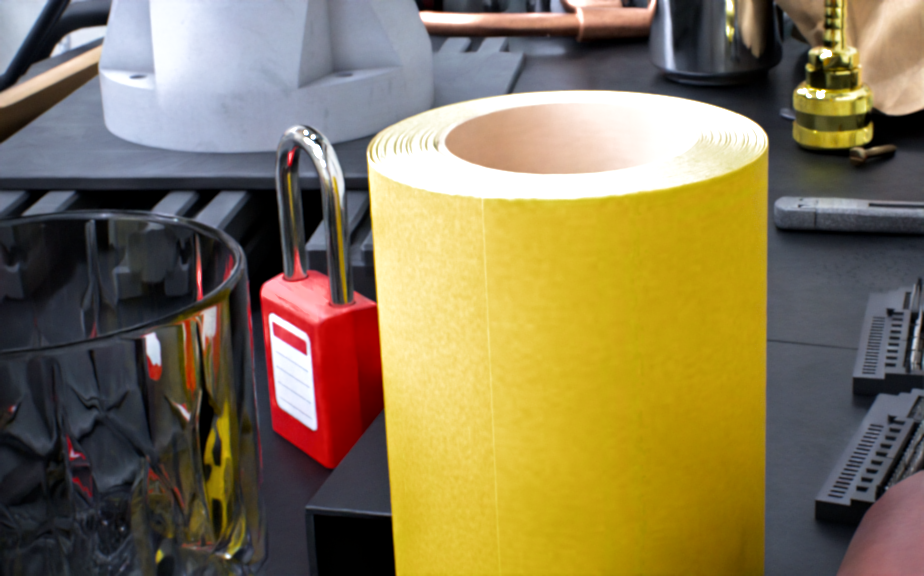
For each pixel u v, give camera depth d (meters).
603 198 0.315
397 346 0.345
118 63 0.667
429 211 0.325
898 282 0.593
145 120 0.645
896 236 0.637
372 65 0.656
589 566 0.339
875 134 0.763
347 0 0.647
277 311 0.478
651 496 0.337
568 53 0.925
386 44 0.655
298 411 0.482
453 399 0.335
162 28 0.636
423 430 0.344
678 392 0.332
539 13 0.962
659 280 0.323
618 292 0.321
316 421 0.473
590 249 0.318
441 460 0.342
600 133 0.375
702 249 0.327
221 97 0.630
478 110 0.372
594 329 0.323
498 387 0.329
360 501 0.403
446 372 0.334
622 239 0.318
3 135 0.770
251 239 0.619
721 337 0.336
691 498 0.341
